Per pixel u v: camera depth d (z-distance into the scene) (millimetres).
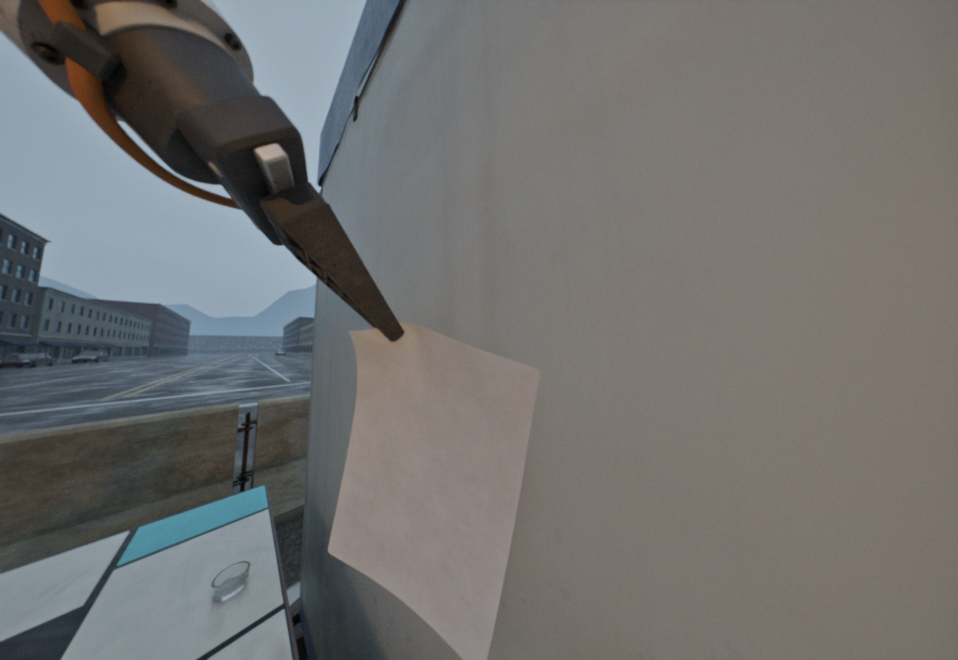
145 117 96
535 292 240
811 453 118
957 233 97
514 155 266
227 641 356
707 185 152
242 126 83
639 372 172
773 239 132
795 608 119
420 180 424
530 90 258
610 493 180
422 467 176
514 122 270
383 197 538
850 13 118
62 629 375
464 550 158
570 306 213
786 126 130
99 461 1183
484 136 307
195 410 1469
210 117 79
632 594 166
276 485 1581
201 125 78
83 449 1158
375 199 575
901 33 108
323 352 867
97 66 85
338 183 855
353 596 533
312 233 119
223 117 81
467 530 158
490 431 149
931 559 97
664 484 158
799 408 122
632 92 185
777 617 122
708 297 149
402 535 177
